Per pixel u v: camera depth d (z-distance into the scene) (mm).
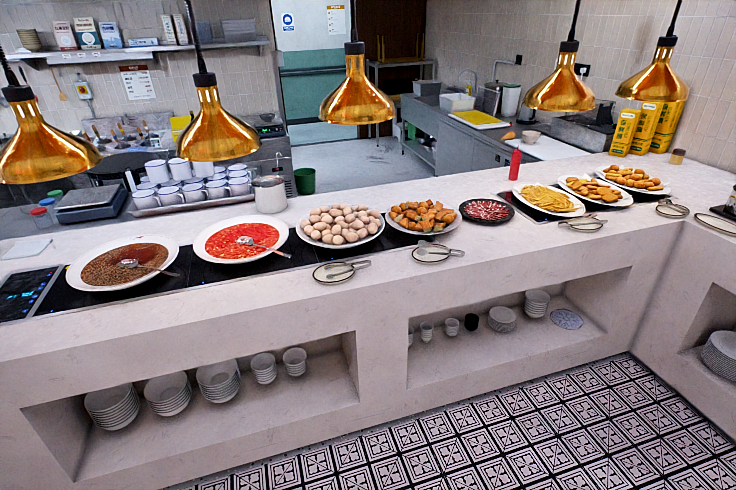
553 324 2251
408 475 1791
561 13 3375
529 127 3660
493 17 4253
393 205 2120
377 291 1550
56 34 3347
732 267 1724
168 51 3754
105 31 3430
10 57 3231
